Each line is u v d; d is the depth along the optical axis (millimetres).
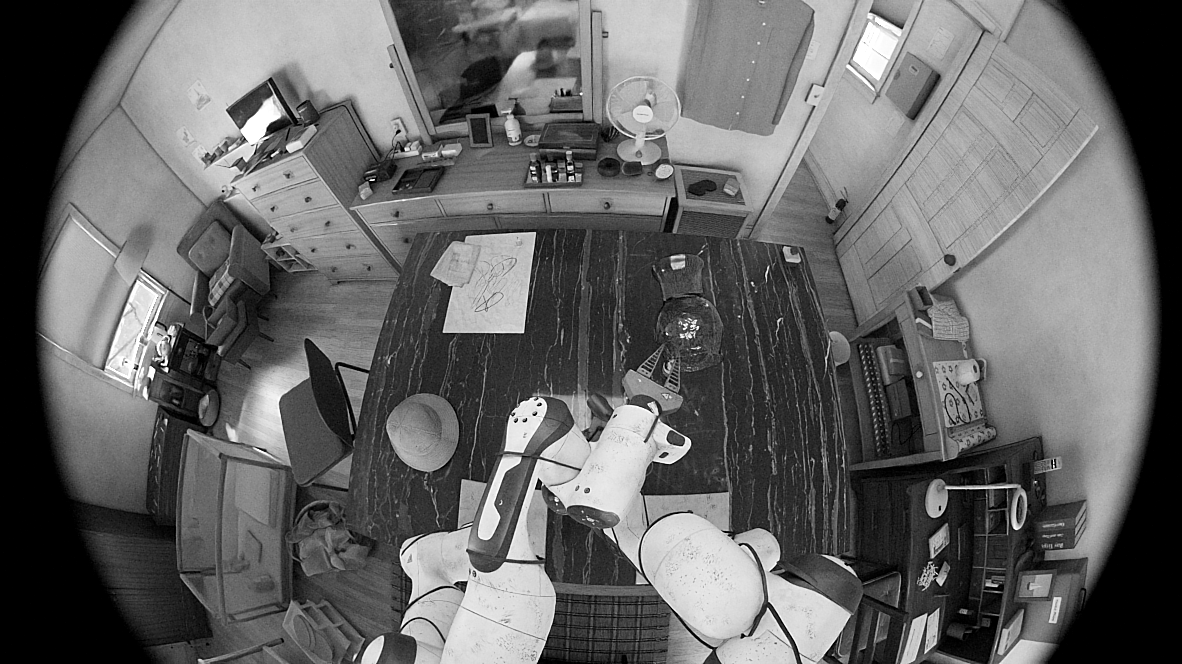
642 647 1093
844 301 1965
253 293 1782
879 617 546
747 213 1500
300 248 1620
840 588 194
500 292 1184
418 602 339
